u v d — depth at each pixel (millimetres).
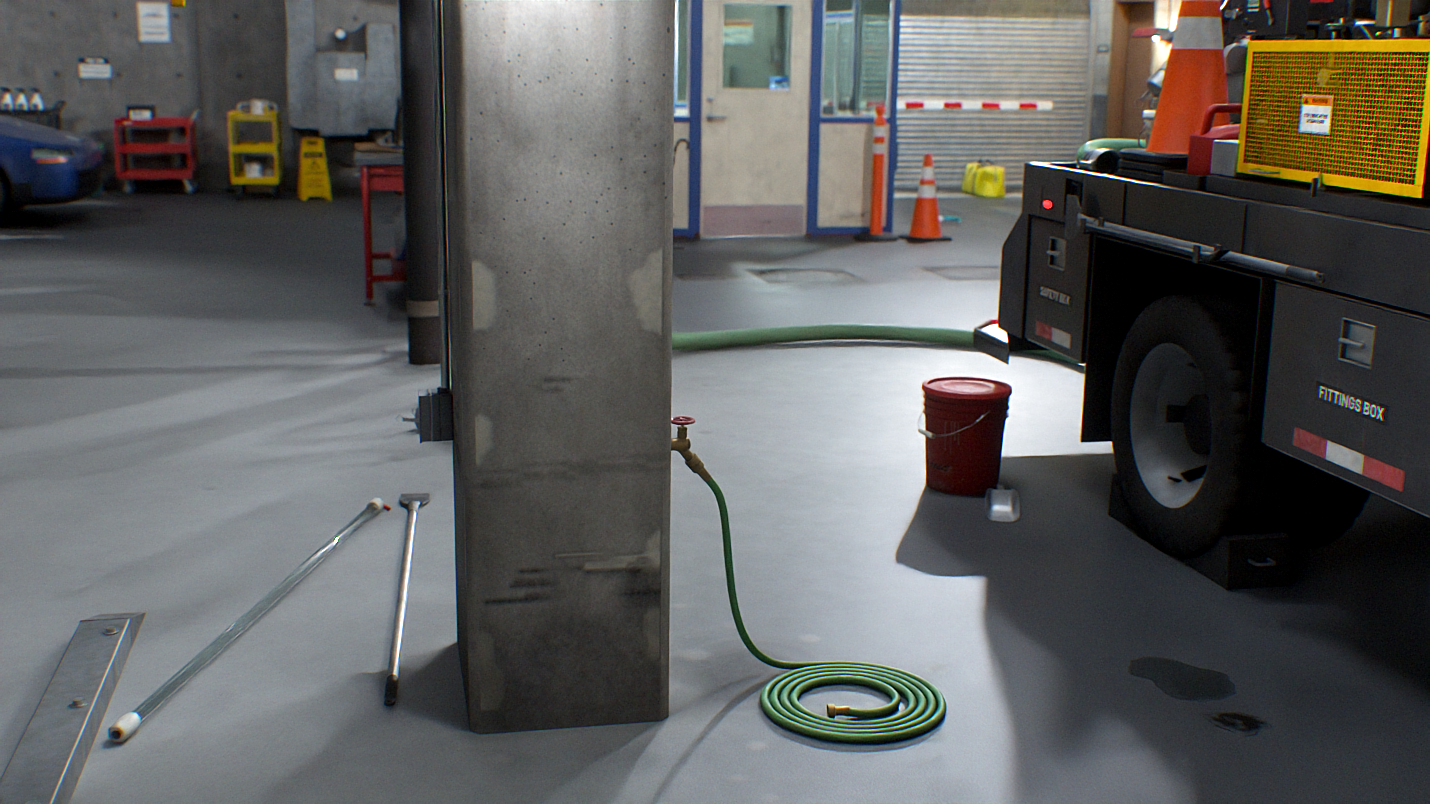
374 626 4197
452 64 3375
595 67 3274
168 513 5185
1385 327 3734
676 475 5736
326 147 16910
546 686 3551
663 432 3478
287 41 16302
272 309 9240
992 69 18238
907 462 5964
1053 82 18414
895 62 13118
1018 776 3374
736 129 12965
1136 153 5122
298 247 12117
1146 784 3345
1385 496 3755
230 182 16813
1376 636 4225
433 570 4654
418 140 7354
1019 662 4009
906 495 5517
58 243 12160
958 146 18337
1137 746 3529
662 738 3536
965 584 4595
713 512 5281
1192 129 5008
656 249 3384
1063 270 5474
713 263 11524
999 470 5599
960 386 5591
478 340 3348
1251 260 4192
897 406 6913
